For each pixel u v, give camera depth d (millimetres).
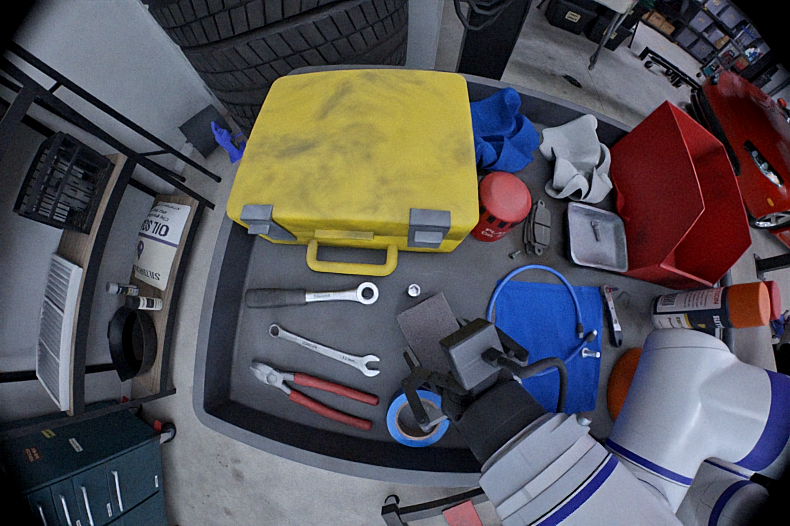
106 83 585
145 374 889
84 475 328
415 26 762
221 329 281
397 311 320
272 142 250
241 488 875
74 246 541
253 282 332
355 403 294
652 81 1519
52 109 353
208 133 1141
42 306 451
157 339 933
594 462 95
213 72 386
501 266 328
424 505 768
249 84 417
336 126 251
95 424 562
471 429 166
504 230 285
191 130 1065
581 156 341
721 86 877
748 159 797
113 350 837
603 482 81
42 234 466
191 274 1139
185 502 821
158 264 960
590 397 279
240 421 244
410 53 904
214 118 1129
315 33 347
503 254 332
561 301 314
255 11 265
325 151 244
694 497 170
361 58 454
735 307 145
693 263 271
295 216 230
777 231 839
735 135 858
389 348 309
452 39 1517
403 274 330
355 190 232
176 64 902
